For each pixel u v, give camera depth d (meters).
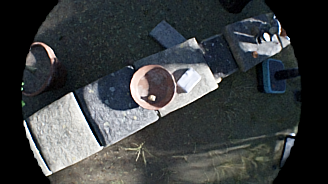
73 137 0.774
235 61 1.106
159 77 0.883
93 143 0.797
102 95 0.819
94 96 0.809
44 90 1.014
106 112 0.820
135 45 1.585
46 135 0.737
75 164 1.396
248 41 1.057
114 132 0.825
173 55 0.918
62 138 0.759
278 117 1.926
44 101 1.351
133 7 1.594
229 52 1.097
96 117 0.807
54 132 0.750
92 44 1.485
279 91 1.725
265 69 1.735
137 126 0.854
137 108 0.858
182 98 0.919
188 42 0.944
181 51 0.931
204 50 1.050
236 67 1.105
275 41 1.138
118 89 0.839
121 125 0.835
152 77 0.874
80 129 0.785
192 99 0.933
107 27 1.525
